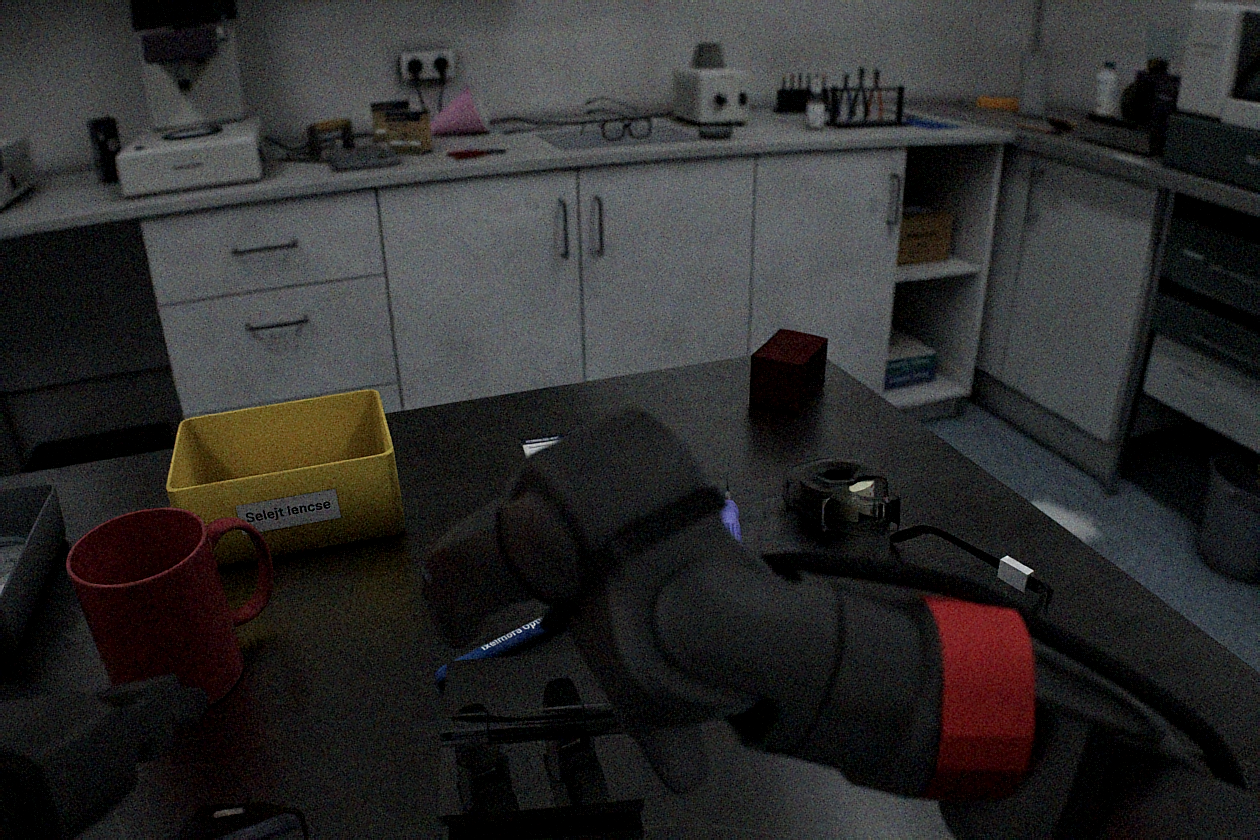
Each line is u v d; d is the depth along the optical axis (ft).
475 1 7.704
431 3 7.583
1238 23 5.726
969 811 0.913
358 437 2.410
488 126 7.741
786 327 7.860
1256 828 0.613
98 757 0.821
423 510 2.256
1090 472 8.138
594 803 1.314
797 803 1.420
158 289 5.924
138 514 1.653
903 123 7.955
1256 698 1.556
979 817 0.901
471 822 1.303
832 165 7.353
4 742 0.743
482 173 6.357
